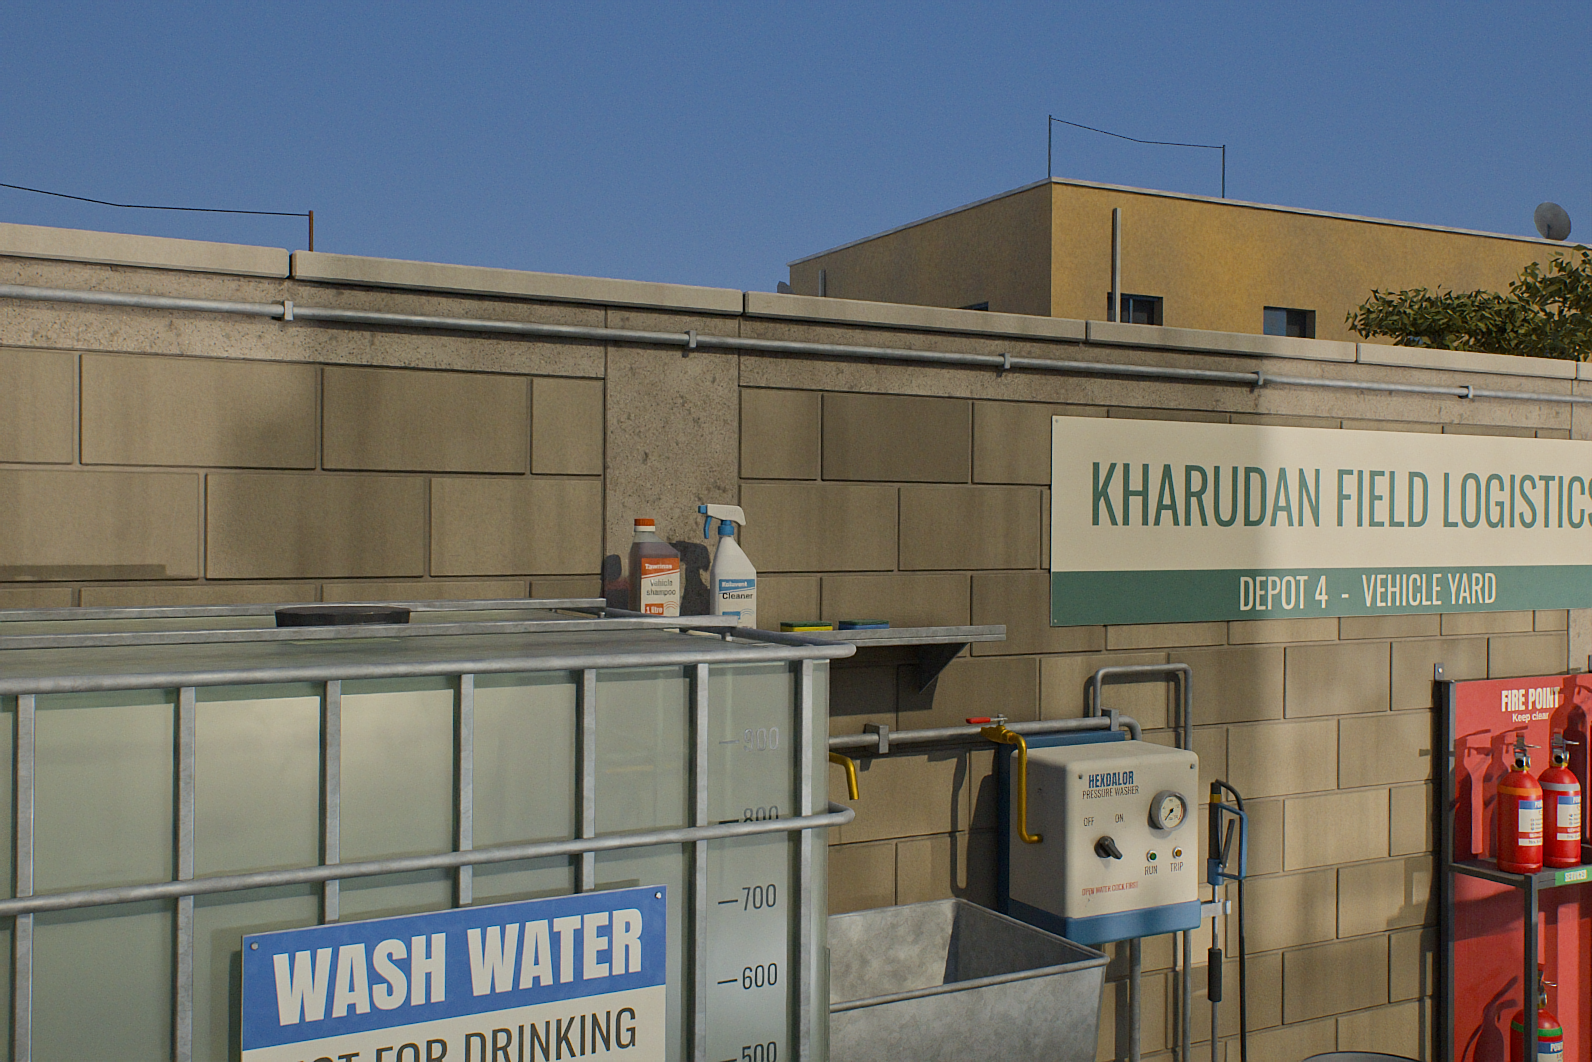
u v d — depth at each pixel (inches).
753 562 128.91
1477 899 171.09
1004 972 127.22
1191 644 152.76
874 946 129.59
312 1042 61.74
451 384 116.27
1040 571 143.82
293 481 110.81
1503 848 164.69
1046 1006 113.80
